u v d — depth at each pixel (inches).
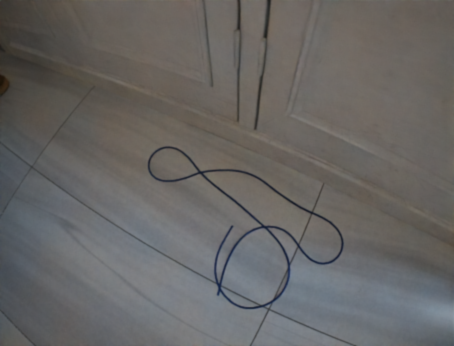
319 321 16.29
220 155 21.09
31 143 21.91
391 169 15.09
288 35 10.84
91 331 15.91
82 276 17.42
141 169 20.69
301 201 19.59
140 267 17.79
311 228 18.80
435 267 17.30
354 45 9.64
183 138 21.72
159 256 18.11
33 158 21.27
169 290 17.21
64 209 19.40
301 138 17.22
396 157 13.84
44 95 24.22
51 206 19.49
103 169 20.73
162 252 18.22
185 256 18.12
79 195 19.86
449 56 7.64
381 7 7.67
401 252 17.90
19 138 22.19
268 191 19.92
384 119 12.17
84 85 24.44
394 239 18.31
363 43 9.34
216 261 17.85
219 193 19.89
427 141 11.69
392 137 12.88
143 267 17.79
